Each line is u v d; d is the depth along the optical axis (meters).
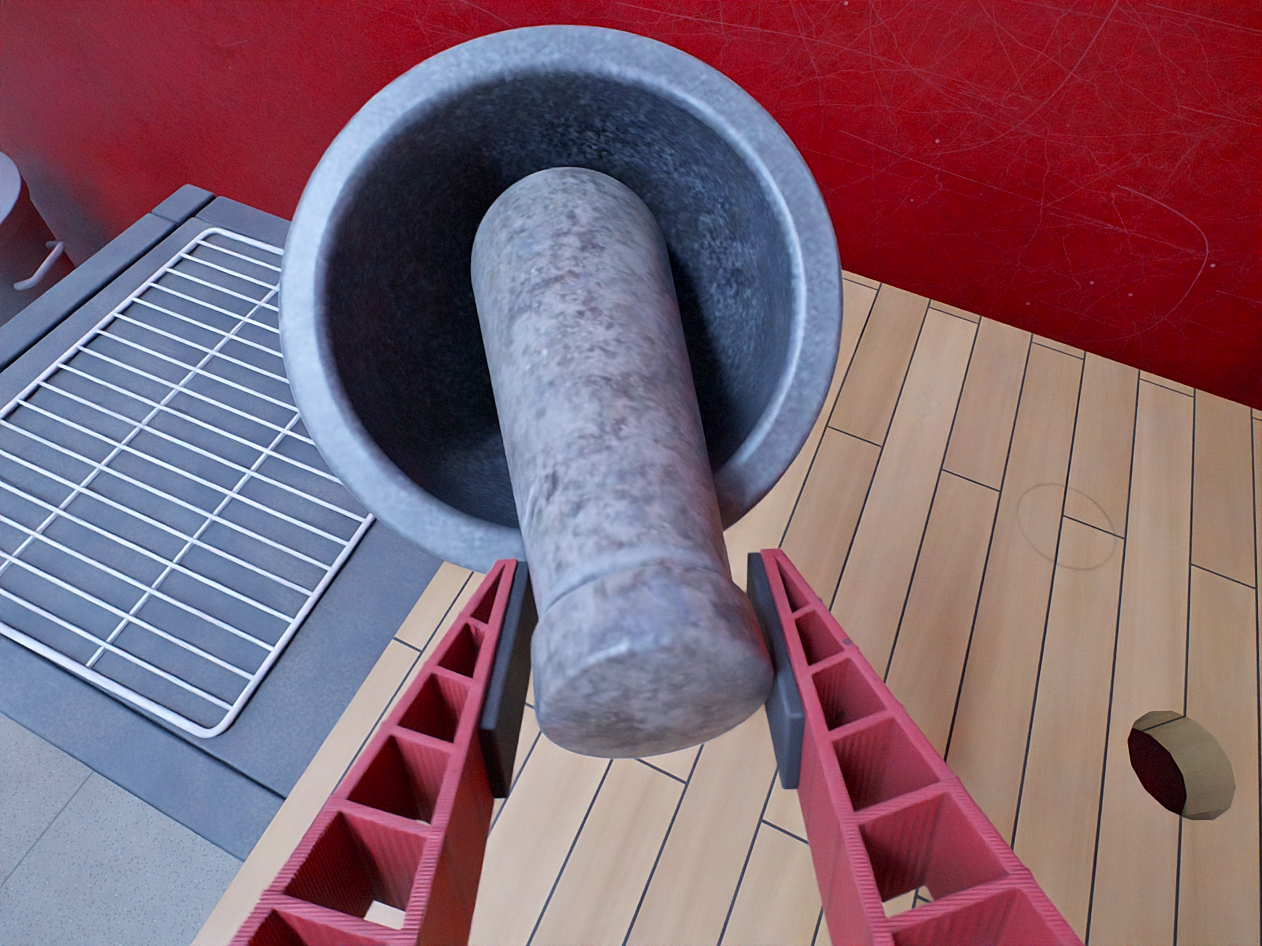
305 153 0.990
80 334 0.635
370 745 0.075
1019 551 0.462
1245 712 0.410
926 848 0.070
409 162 0.133
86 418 0.586
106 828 1.143
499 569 0.104
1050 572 0.455
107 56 1.008
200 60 0.933
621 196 0.137
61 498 0.546
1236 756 0.397
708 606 0.077
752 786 0.380
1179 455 0.509
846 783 0.078
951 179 0.637
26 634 0.488
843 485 0.484
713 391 0.161
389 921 0.341
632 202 0.139
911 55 0.573
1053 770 0.390
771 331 0.142
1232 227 0.568
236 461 0.570
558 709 0.078
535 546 0.092
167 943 1.064
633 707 0.078
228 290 0.662
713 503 0.096
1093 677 0.419
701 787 0.379
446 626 0.421
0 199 1.205
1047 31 0.522
